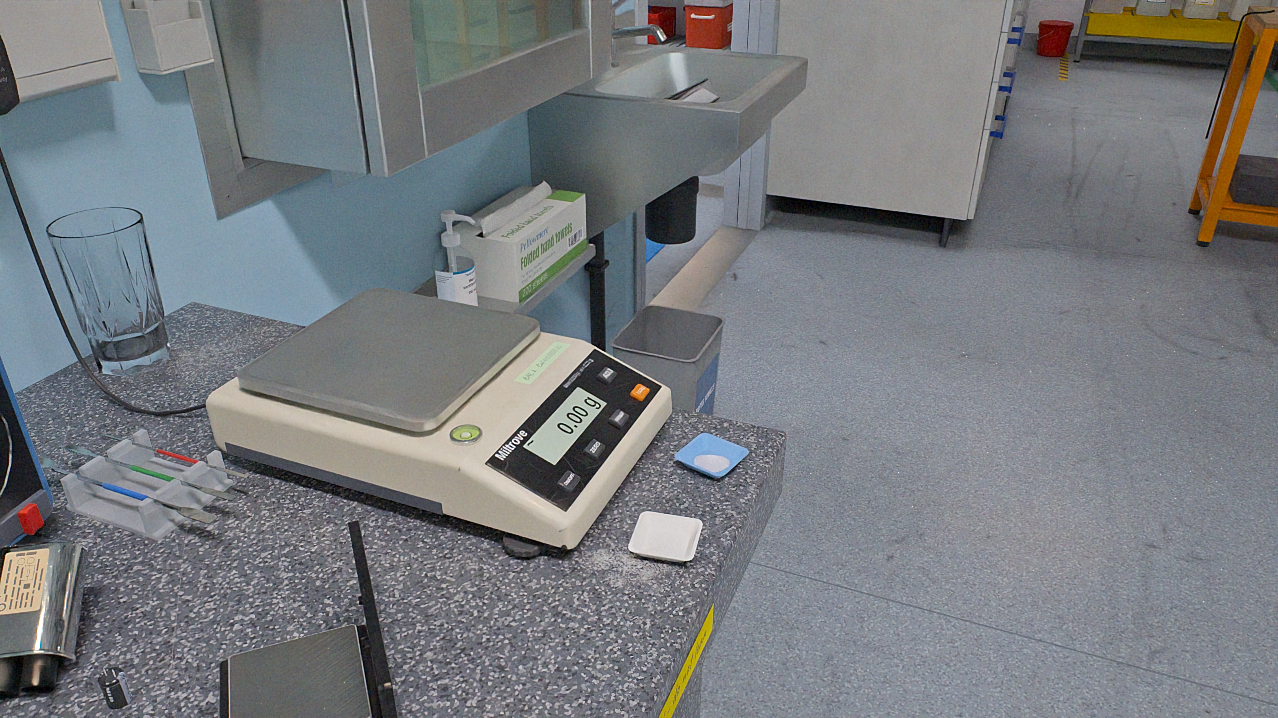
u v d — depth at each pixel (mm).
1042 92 5252
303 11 939
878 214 3521
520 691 536
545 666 552
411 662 555
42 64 772
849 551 1843
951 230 3375
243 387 692
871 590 1747
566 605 596
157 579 617
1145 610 1702
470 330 756
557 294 1909
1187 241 3283
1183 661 1596
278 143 1029
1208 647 1624
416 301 804
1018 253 3186
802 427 2235
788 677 1565
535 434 664
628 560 634
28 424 782
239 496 696
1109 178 3901
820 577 1778
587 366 746
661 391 756
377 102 954
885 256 3162
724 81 1927
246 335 924
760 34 3057
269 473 721
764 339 2632
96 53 814
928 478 2056
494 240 1416
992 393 2374
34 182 841
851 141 3188
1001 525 1914
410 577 619
